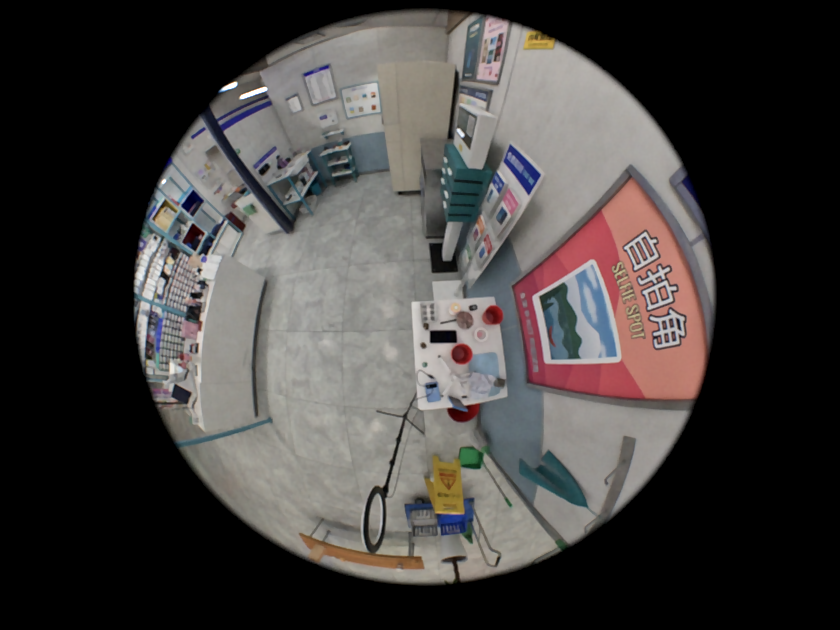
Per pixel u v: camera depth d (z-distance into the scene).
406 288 1.735
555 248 0.452
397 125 1.206
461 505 0.590
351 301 1.673
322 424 1.210
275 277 1.761
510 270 0.807
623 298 0.223
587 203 0.289
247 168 0.877
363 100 1.209
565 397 0.395
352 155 2.052
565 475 0.240
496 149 0.676
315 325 1.570
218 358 0.818
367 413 1.296
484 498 0.910
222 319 0.956
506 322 0.881
